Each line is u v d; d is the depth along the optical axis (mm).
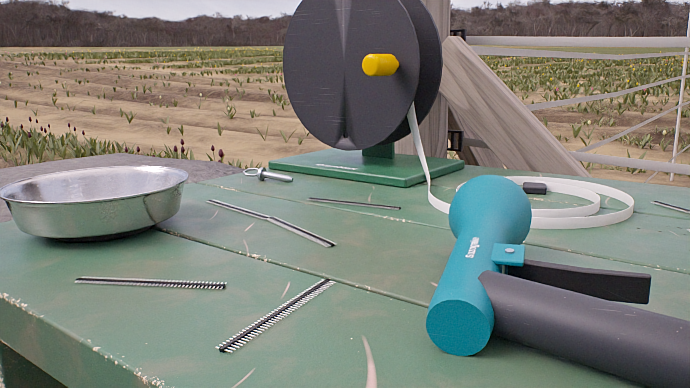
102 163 1020
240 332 290
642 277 283
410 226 479
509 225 361
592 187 591
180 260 405
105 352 276
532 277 306
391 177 632
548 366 256
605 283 290
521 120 772
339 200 564
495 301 266
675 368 218
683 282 348
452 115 977
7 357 413
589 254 404
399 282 357
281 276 371
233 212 535
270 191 622
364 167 689
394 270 378
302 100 736
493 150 806
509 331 263
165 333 294
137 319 311
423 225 488
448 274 287
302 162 733
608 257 397
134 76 17394
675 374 219
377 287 349
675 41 707
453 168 707
